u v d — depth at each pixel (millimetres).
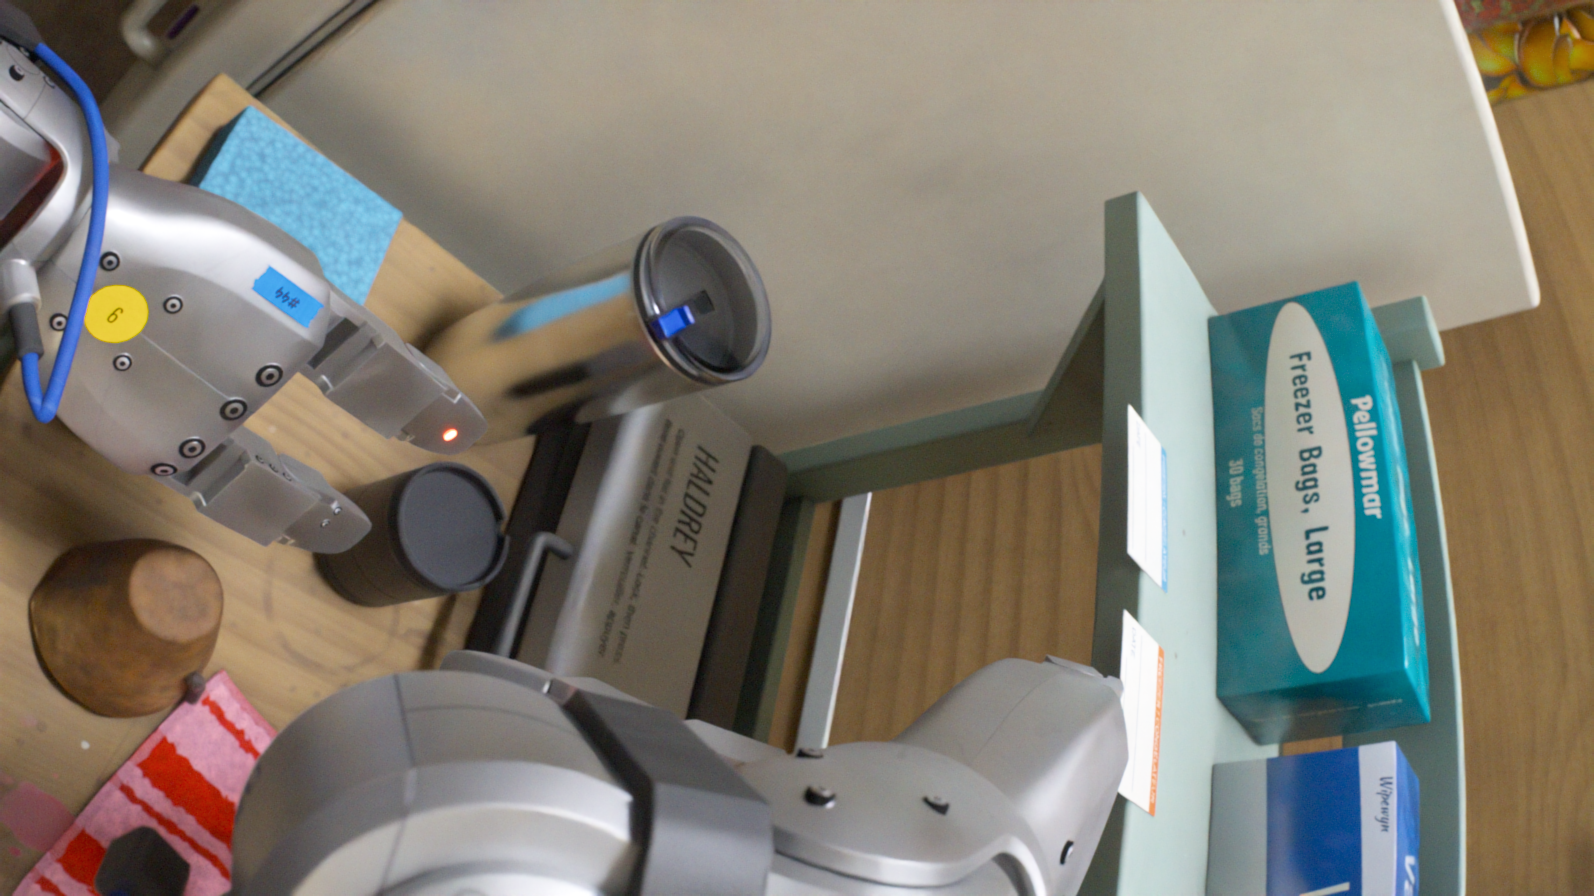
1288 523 437
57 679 404
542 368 544
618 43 543
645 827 119
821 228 635
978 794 169
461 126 609
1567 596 540
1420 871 399
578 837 116
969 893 139
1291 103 496
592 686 235
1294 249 576
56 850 386
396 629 558
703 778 129
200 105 524
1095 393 590
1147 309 447
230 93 539
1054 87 521
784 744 834
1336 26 452
